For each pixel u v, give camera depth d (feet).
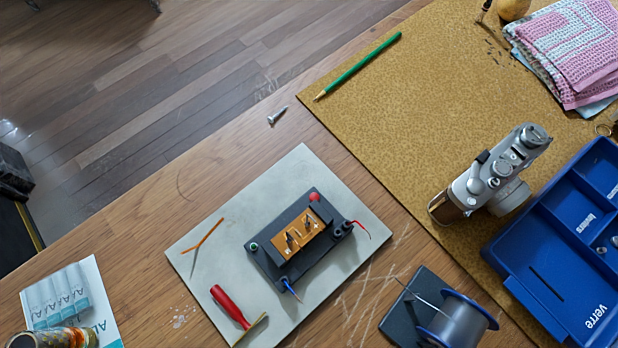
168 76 4.643
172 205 1.240
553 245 1.134
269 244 1.042
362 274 1.134
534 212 1.181
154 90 4.555
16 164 3.912
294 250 1.052
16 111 4.465
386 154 1.293
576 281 1.087
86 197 3.964
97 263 1.160
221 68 4.681
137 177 4.056
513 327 1.061
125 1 5.242
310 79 1.452
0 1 5.324
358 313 1.087
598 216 1.171
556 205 1.190
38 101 4.522
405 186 1.241
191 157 1.315
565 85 1.320
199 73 4.655
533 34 1.393
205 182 1.273
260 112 1.391
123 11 5.156
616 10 1.469
